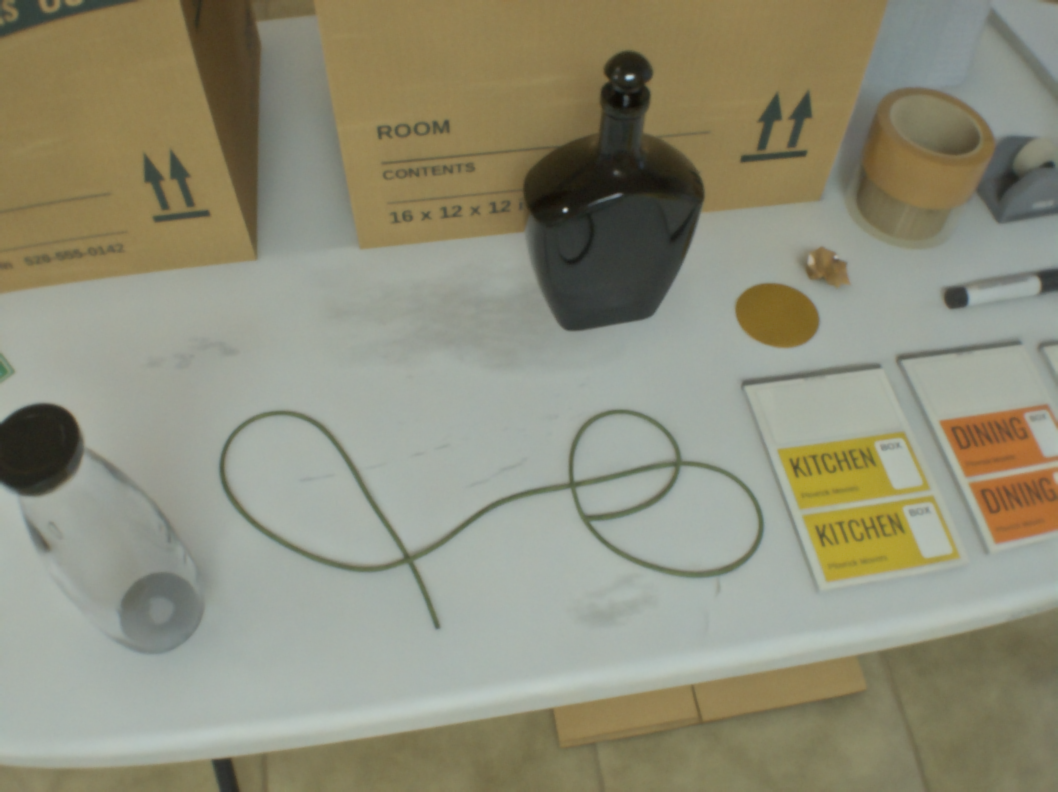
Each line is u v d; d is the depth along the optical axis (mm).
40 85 584
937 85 915
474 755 1242
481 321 727
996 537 616
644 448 661
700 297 746
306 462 649
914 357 706
